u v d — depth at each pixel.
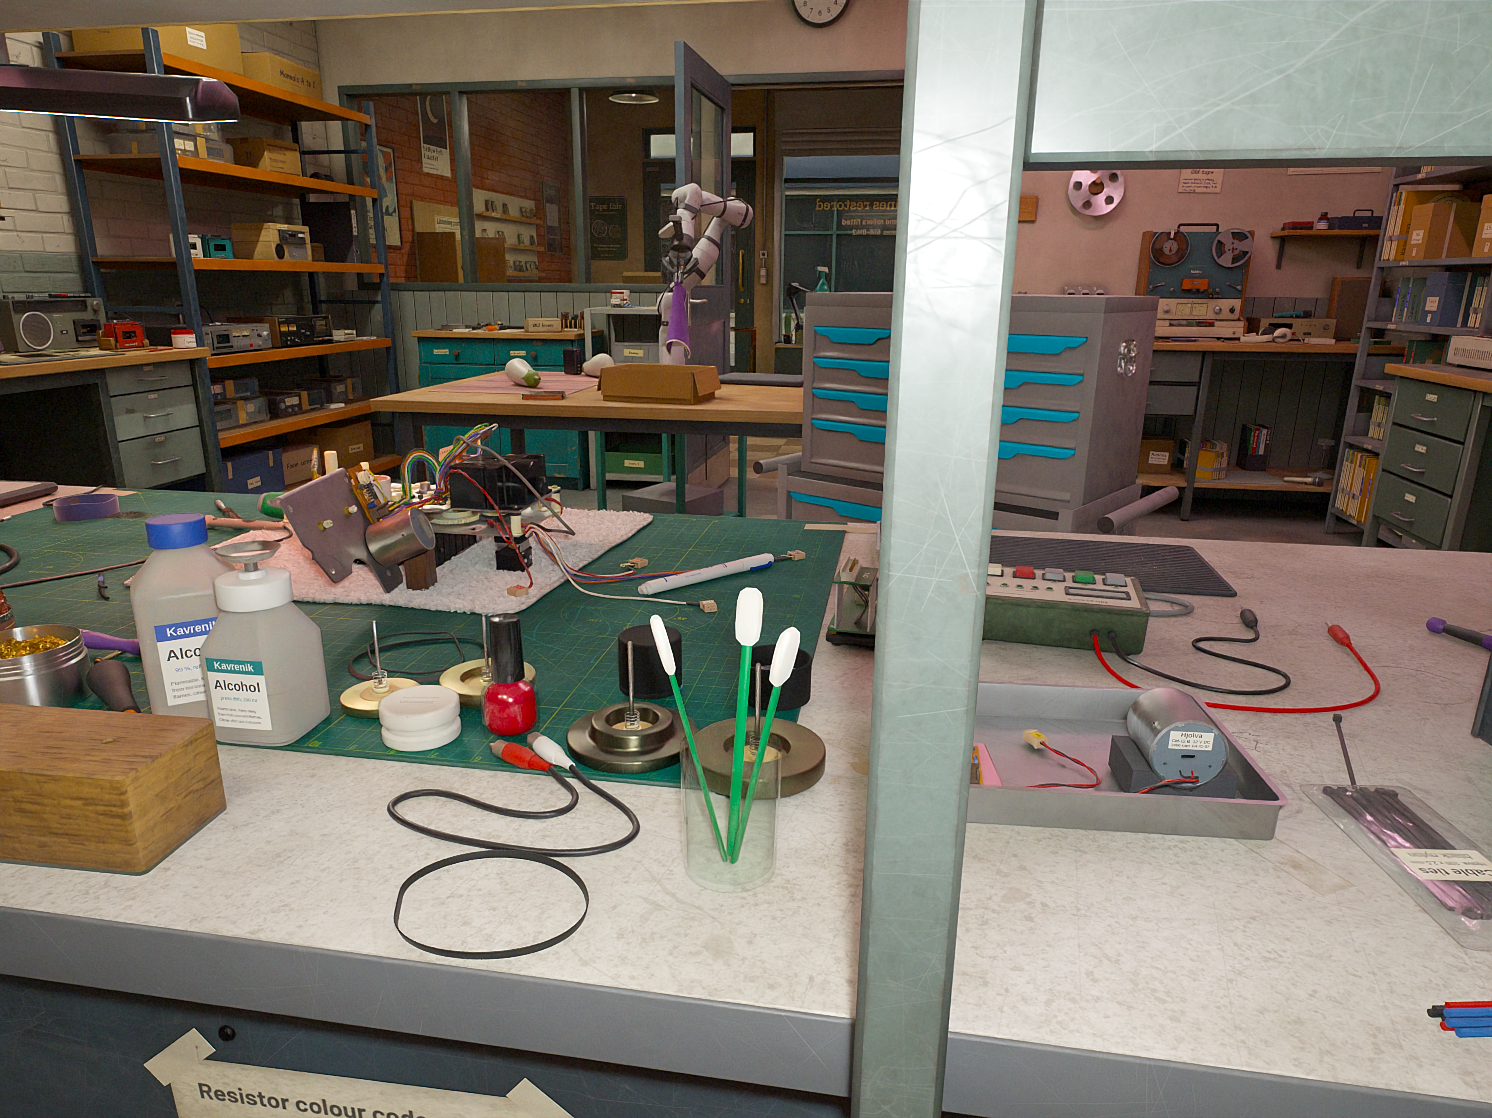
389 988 0.388
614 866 0.446
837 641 0.711
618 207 9.280
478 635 0.726
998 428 0.255
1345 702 0.626
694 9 4.953
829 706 0.615
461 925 0.405
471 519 0.881
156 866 0.444
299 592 0.803
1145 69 0.228
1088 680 0.658
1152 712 0.505
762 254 9.123
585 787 0.515
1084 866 0.448
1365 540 3.476
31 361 3.032
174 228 3.750
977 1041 0.346
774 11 4.891
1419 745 0.568
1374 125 0.223
